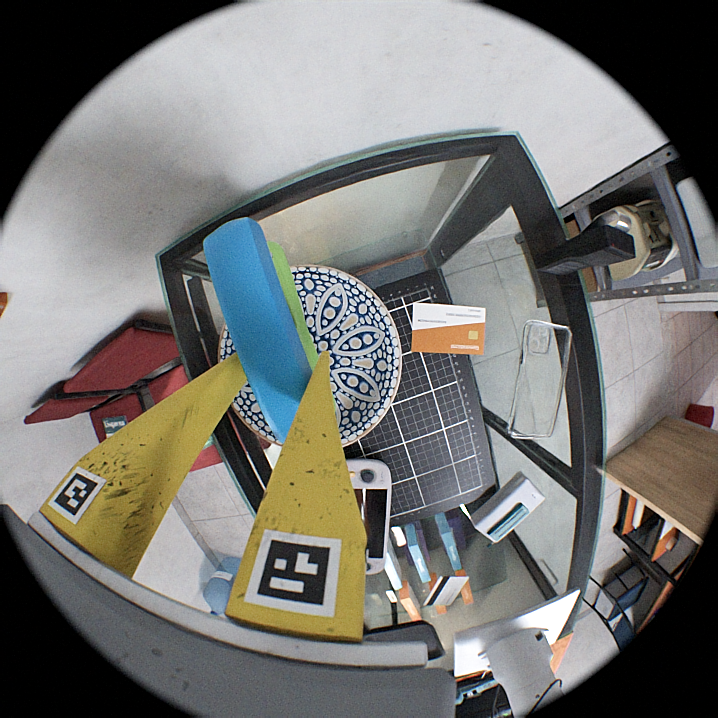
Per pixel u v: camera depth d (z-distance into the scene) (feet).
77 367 1.849
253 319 0.355
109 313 1.353
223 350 0.895
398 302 0.946
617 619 3.391
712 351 3.604
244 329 0.357
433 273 0.926
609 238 0.494
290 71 0.443
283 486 0.188
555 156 1.187
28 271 0.525
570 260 0.712
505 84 0.577
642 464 3.387
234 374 0.393
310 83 0.512
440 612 2.048
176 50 0.233
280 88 0.498
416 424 1.003
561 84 0.512
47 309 0.825
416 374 0.978
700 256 0.945
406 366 0.975
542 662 0.844
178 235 1.040
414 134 0.901
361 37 0.367
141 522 0.178
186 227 1.014
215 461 2.855
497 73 0.520
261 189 1.002
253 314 0.354
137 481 0.183
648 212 1.508
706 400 3.813
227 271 0.341
